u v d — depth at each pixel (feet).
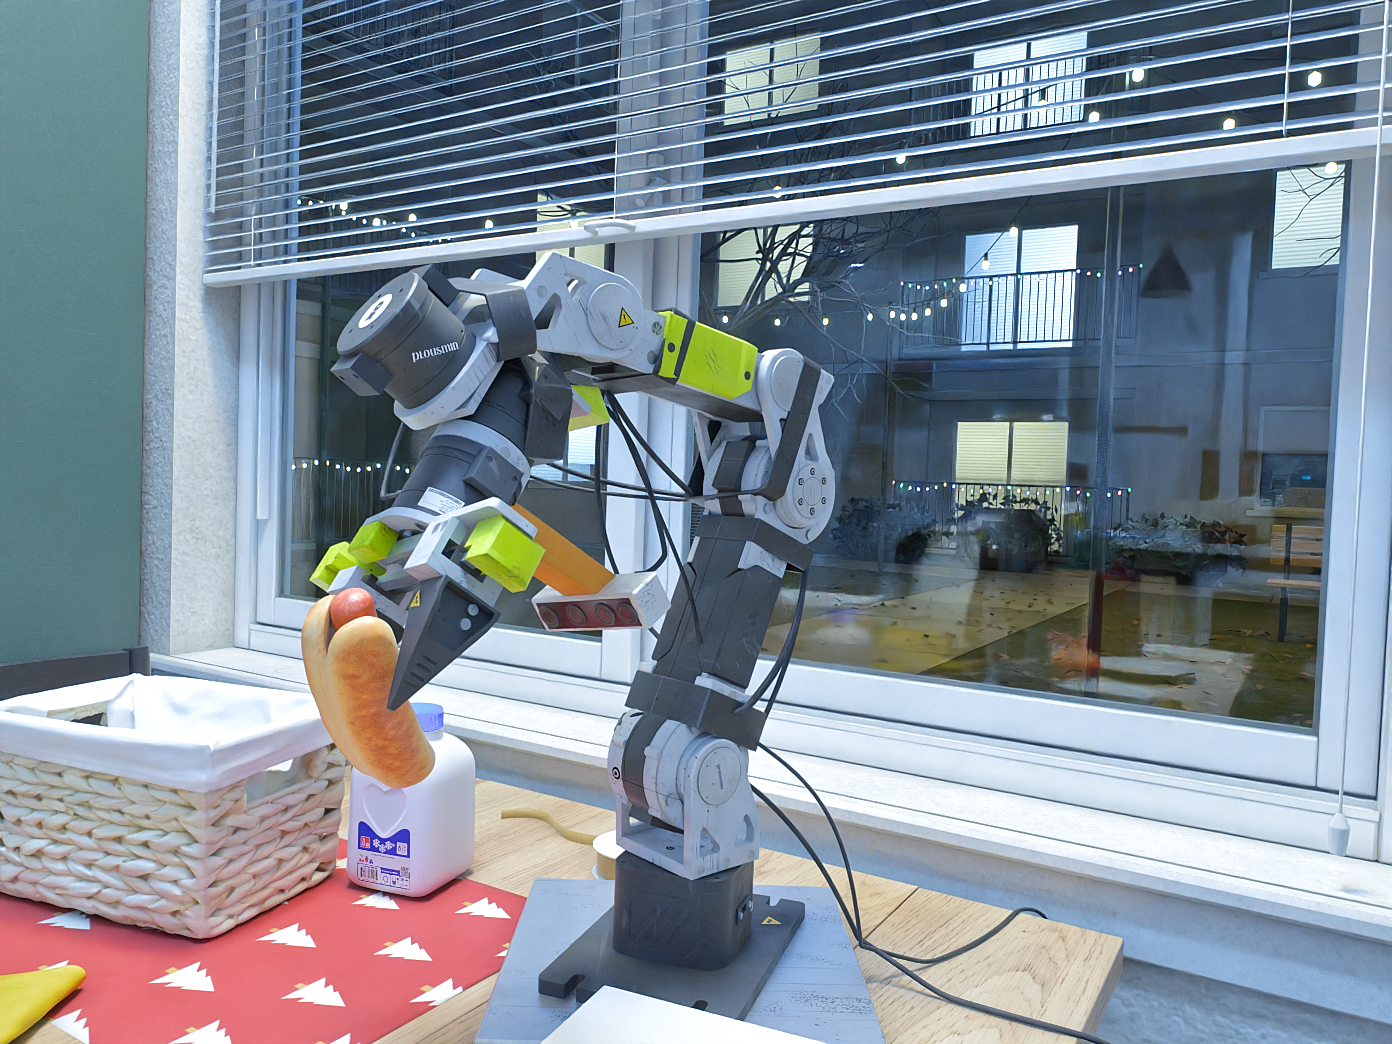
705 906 2.107
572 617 2.035
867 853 2.969
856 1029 1.960
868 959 2.349
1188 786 2.855
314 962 2.238
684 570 2.329
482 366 1.738
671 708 2.157
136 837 2.329
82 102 4.570
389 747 1.619
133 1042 1.908
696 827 2.098
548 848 2.975
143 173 4.818
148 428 4.927
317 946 2.315
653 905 2.146
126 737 2.307
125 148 4.741
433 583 1.559
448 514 1.641
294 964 2.225
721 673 2.157
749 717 2.193
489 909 2.543
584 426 2.037
